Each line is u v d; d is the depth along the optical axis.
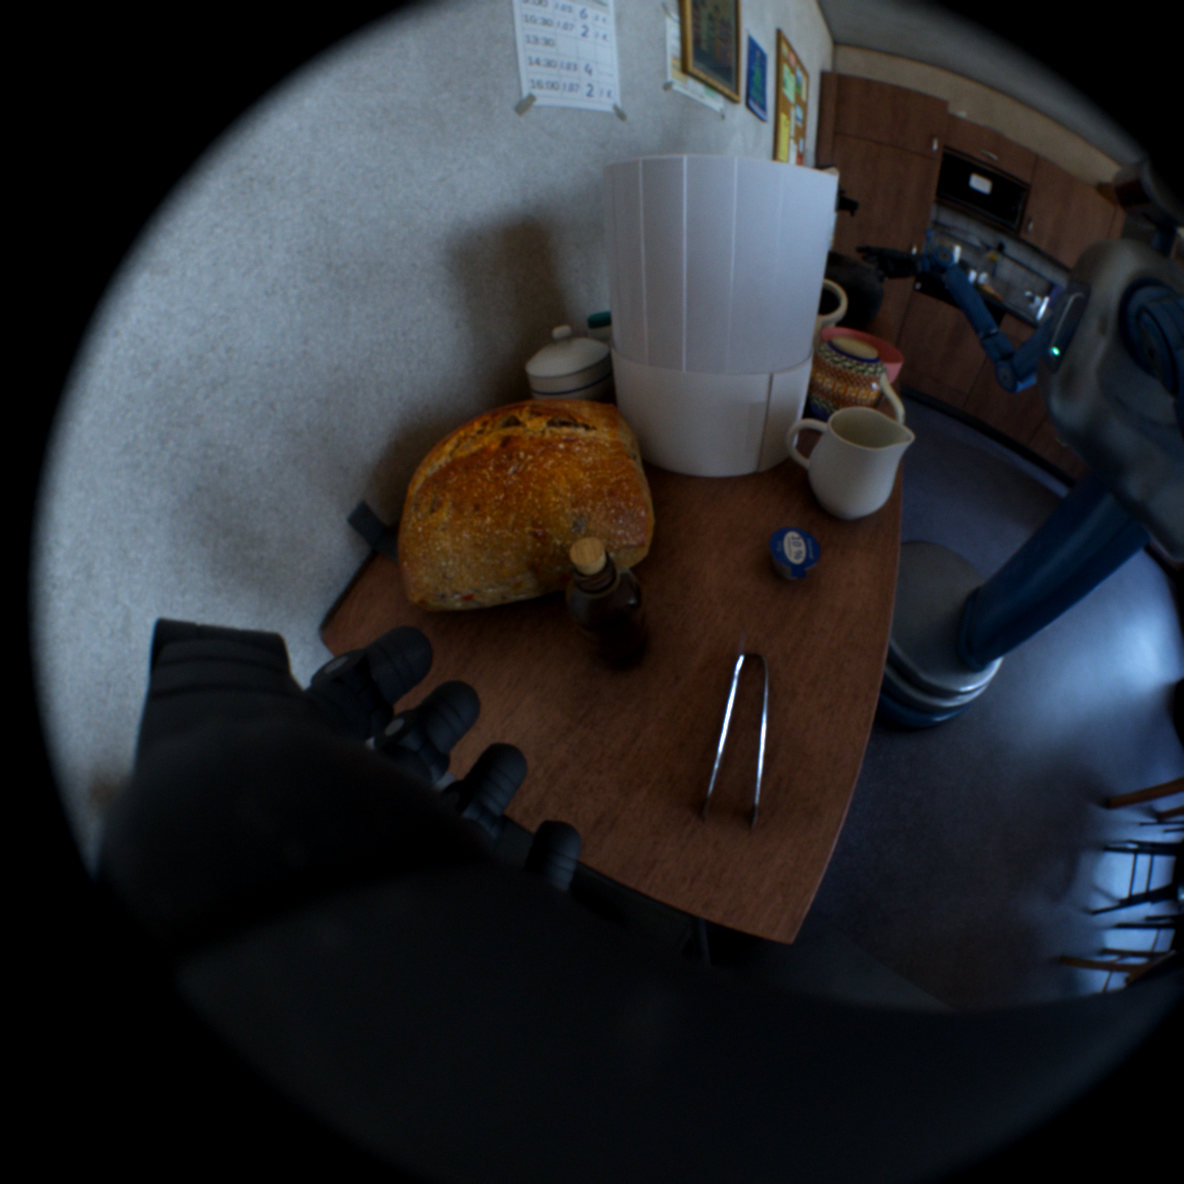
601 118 0.205
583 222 0.328
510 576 0.212
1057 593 0.504
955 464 1.691
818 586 0.263
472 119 0.107
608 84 0.156
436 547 0.197
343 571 0.272
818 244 0.166
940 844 0.810
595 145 0.240
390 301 0.195
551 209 0.274
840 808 0.186
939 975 0.561
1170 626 1.064
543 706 0.222
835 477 0.256
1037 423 1.544
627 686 0.229
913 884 0.759
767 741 0.209
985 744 0.954
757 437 0.289
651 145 0.304
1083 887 0.547
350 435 0.229
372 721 0.076
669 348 0.227
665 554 0.279
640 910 0.573
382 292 0.182
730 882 0.168
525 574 0.216
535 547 0.207
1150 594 1.214
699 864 0.174
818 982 0.418
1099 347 0.193
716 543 0.283
